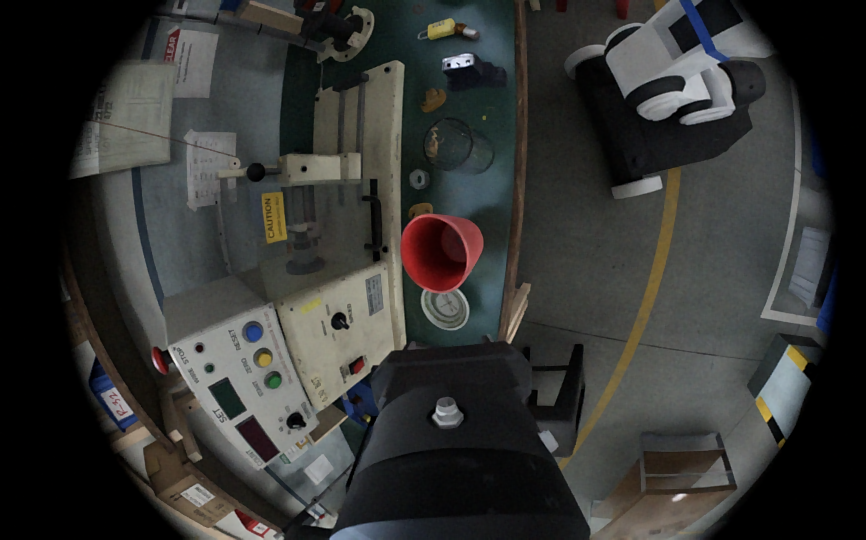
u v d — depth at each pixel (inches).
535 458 2.30
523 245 43.05
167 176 13.30
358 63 15.72
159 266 13.83
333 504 37.14
